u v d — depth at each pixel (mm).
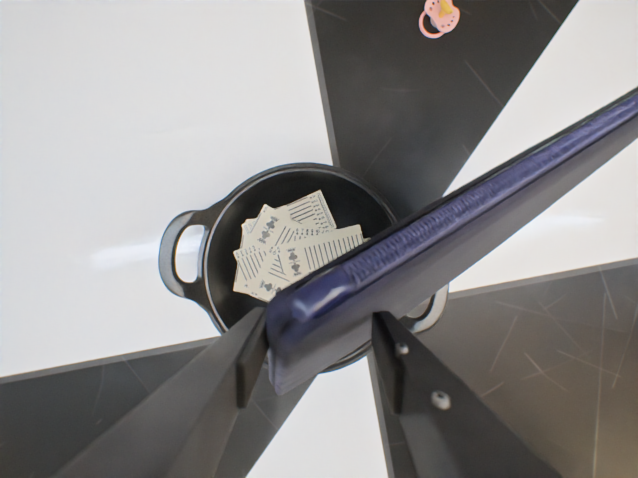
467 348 448
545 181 93
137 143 422
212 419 52
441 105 433
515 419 455
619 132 108
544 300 449
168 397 51
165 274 325
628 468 463
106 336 432
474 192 83
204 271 358
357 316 81
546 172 95
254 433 444
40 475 437
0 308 426
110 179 423
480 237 96
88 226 425
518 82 435
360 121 430
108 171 423
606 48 437
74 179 422
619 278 451
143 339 434
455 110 434
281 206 404
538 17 432
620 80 439
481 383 451
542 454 458
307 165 351
